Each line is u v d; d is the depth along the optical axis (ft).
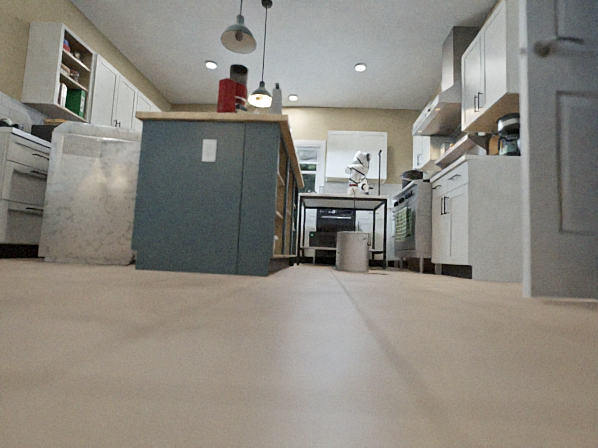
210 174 5.980
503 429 0.810
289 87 16.470
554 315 2.693
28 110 9.810
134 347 1.342
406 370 1.213
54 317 1.815
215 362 1.211
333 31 12.165
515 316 2.556
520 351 1.539
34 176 7.906
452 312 2.632
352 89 16.364
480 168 7.592
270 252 5.797
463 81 10.208
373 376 1.139
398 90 16.226
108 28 12.607
